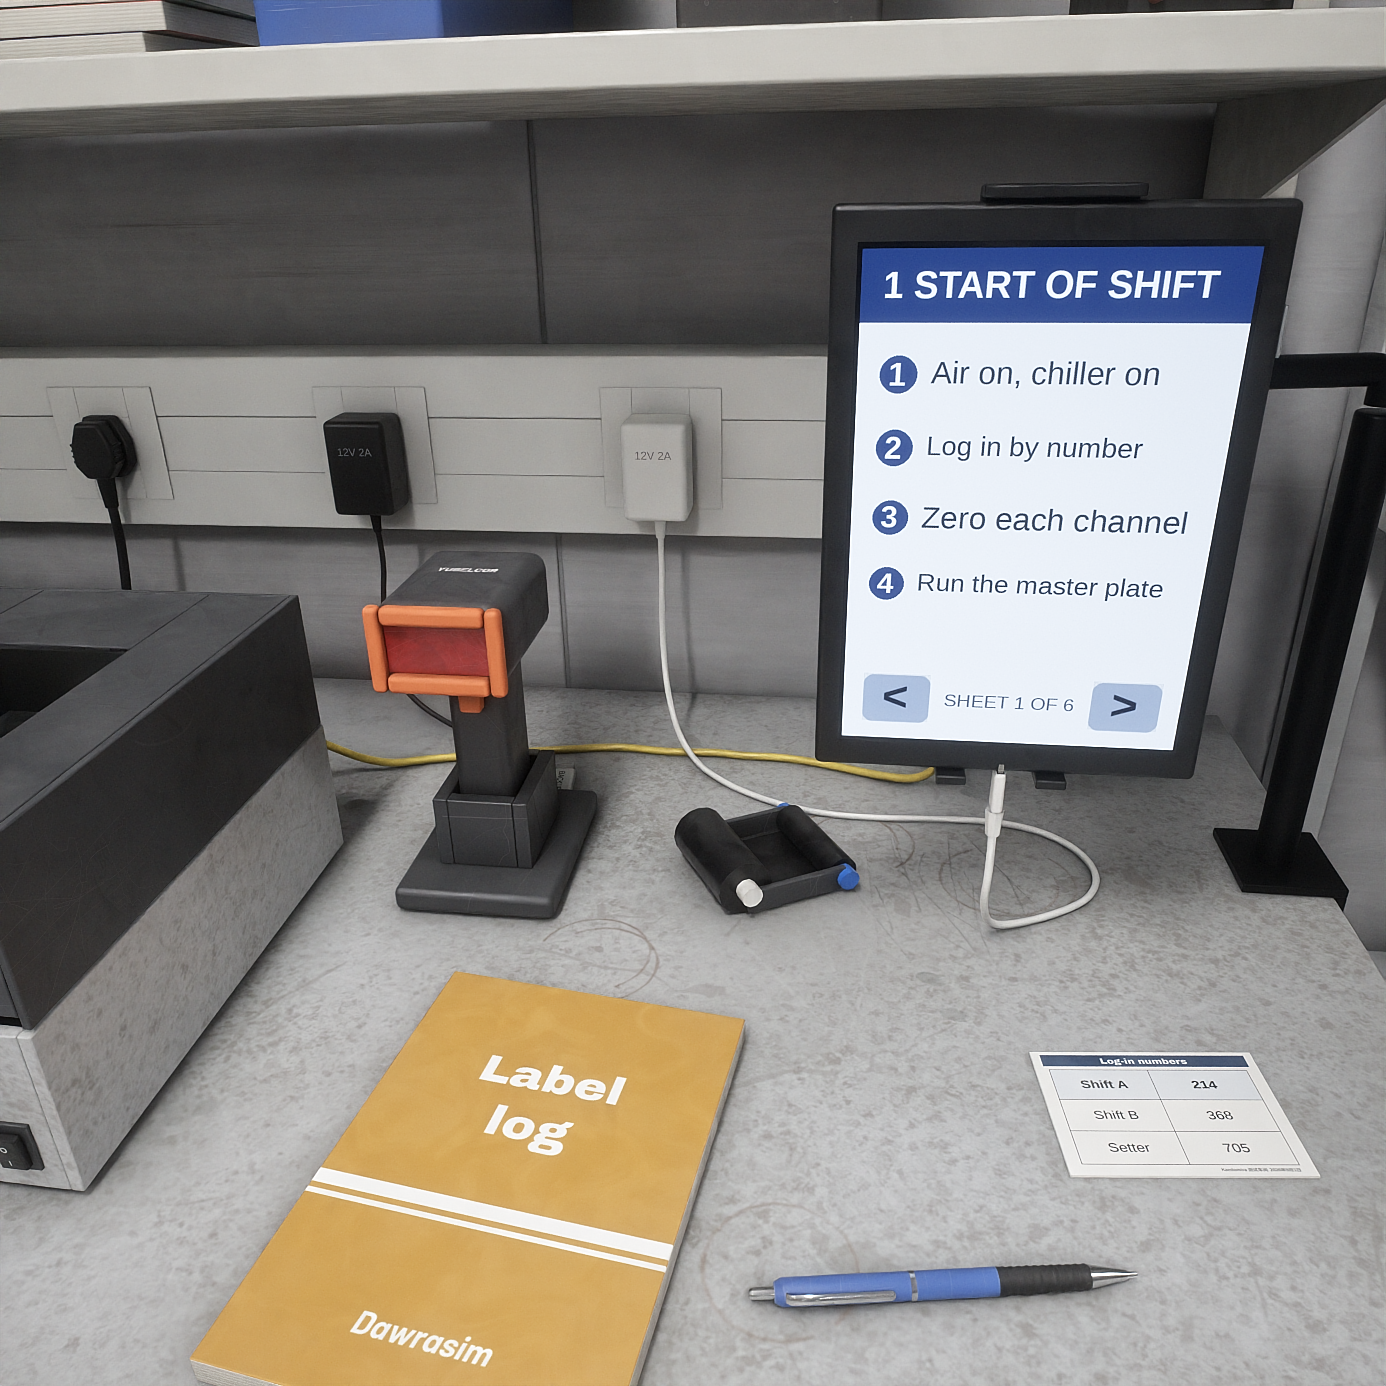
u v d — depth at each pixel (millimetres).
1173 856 659
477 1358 377
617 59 429
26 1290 416
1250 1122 475
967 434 466
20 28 495
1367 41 393
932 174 707
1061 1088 496
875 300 449
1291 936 589
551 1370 373
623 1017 528
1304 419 738
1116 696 505
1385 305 671
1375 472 538
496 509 785
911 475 477
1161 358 443
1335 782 844
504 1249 415
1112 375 448
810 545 822
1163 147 683
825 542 495
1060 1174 455
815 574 831
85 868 445
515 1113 475
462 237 763
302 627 618
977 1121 481
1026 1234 430
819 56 419
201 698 522
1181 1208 439
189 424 790
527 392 747
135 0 488
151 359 773
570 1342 382
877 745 534
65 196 787
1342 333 713
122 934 473
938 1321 399
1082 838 678
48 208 793
